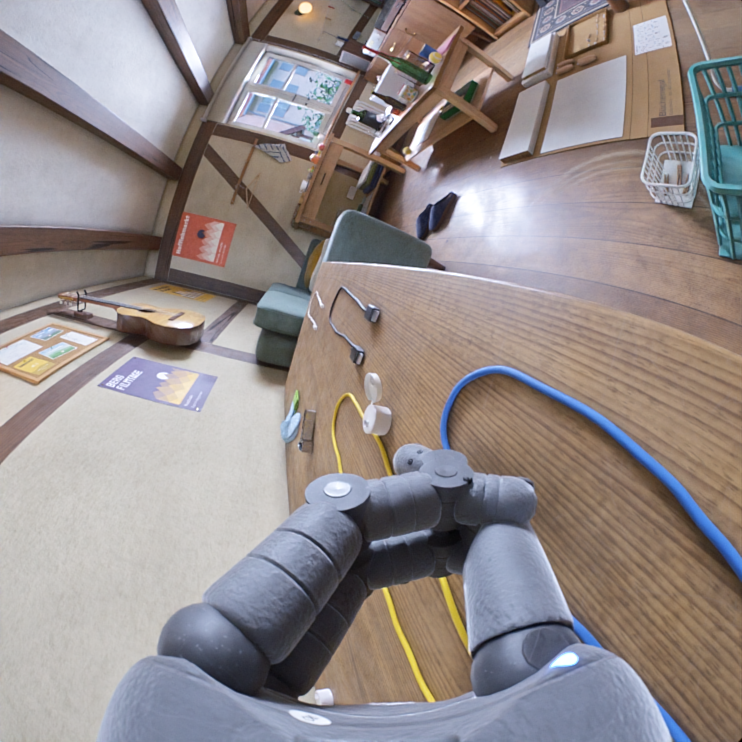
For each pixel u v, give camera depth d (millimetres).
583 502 80
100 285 1492
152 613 240
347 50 1578
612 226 495
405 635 140
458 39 680
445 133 1236
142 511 401
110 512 352
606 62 336
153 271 2287
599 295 541
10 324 560
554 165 679
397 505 80
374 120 1547
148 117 1128
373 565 84
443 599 127
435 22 971
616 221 482
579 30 364
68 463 370
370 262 1121
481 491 81
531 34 640
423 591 144
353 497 80
